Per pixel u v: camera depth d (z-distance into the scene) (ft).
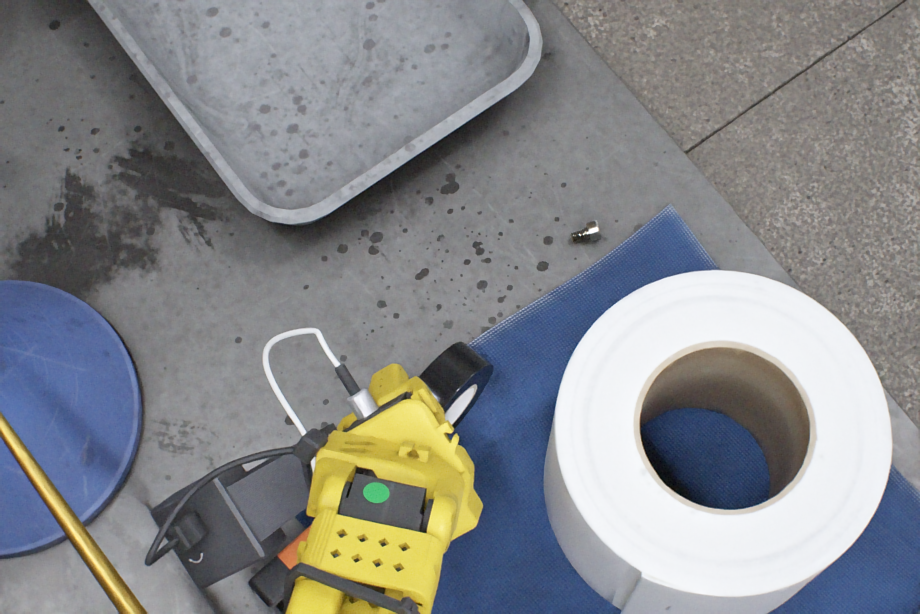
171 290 2.871
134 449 2.757
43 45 3.033
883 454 2.413
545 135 2.970
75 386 2.666
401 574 2.042
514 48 2.962
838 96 6.287
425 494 2.169
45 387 2.611
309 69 3.003
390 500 2.135
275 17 3.039
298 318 2.854
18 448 2.153
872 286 6.027
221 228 2.910
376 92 2.987
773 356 2.460
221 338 2.842
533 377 2.814
